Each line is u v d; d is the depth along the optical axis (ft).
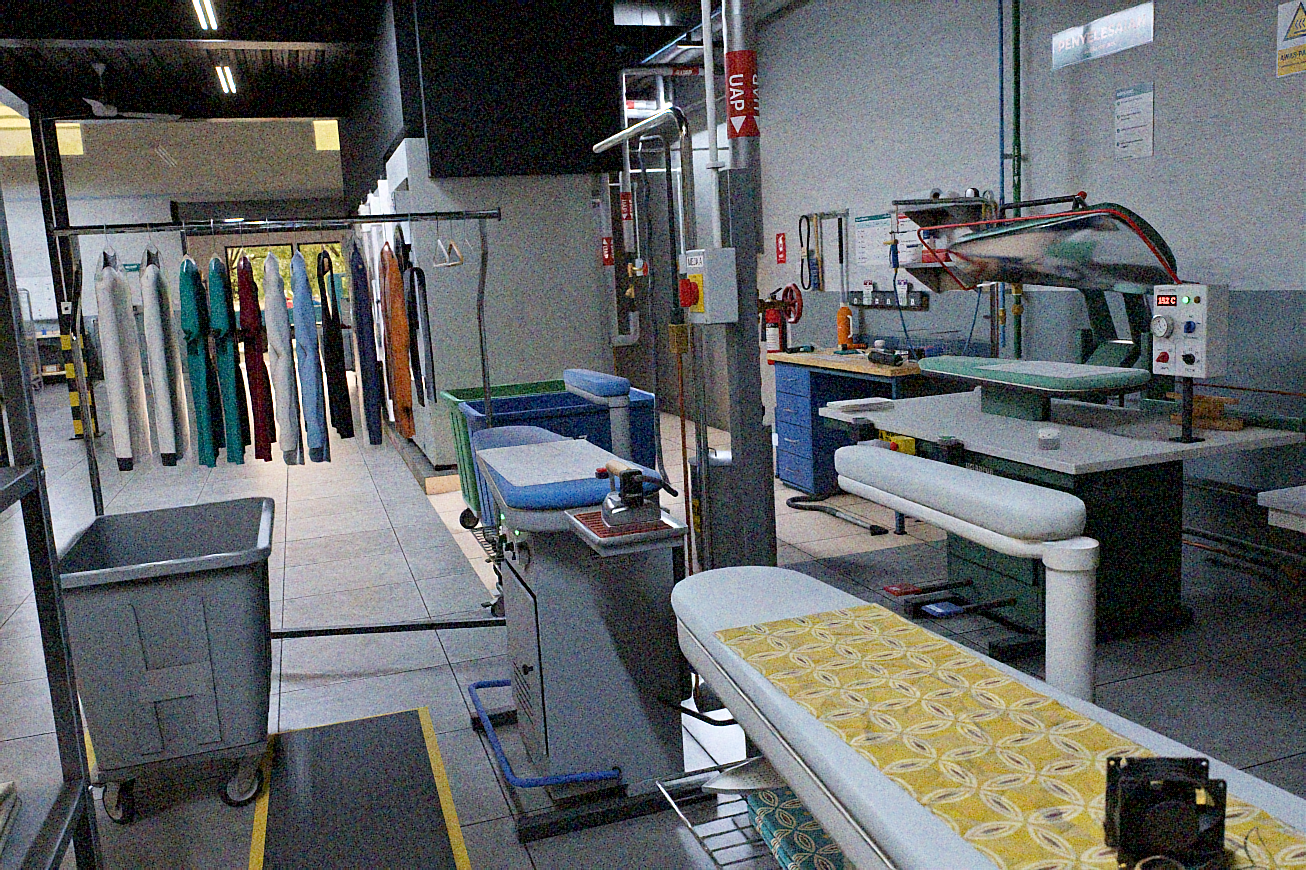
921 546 16.693
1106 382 10.813
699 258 7.708
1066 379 10.912
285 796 9.569
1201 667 11.339
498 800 9.347
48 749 10.987
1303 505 7.748
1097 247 11.416
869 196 20.955
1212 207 13.232
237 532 11.219
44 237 62.170
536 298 23.848
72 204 62.426
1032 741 3.523
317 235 72.020
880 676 4.146
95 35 24.970
